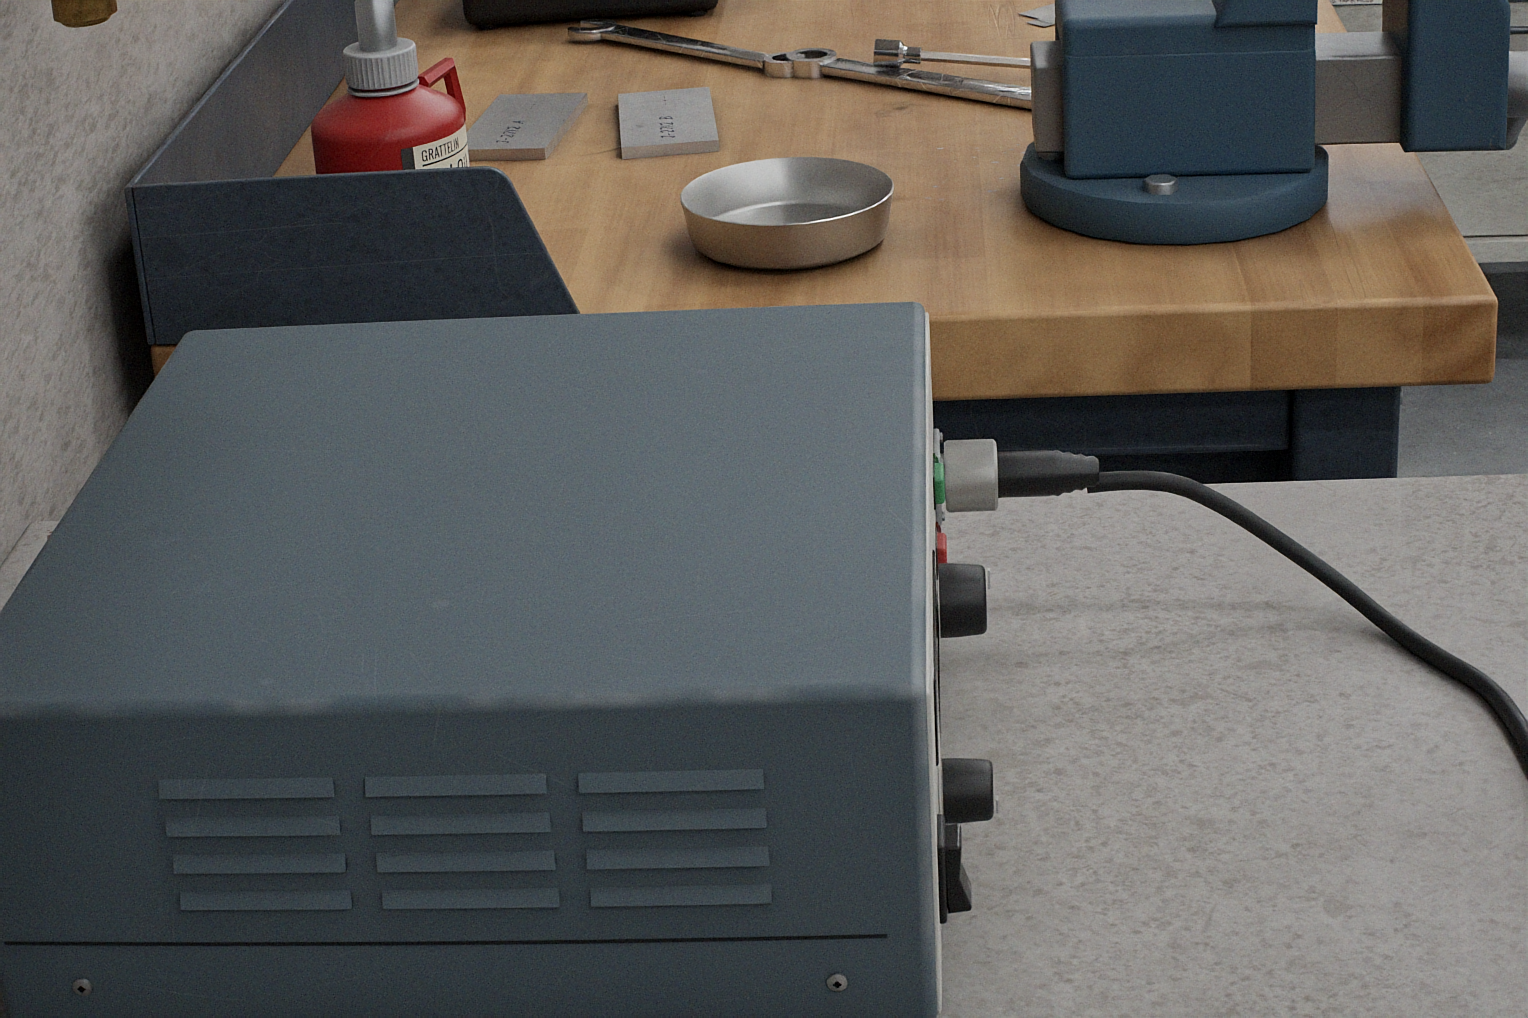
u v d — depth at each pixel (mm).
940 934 686
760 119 1437
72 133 1144
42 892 670
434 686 646
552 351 842
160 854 663
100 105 1183
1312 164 1233
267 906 666
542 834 654
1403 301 1144
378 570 706
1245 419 1222
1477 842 752
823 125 1420
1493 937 709
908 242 1243
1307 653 861
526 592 689
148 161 1184
